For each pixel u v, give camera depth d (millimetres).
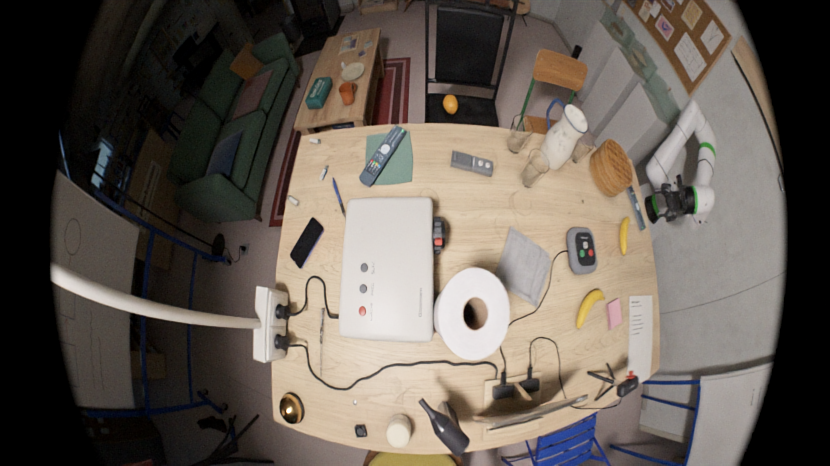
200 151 1003
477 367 507
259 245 1392
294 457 989
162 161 1142
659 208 672
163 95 1936
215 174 892
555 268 564
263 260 1361
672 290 818
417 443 457
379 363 517
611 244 573
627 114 1047
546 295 545
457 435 339
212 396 1048
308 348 526
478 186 635
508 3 1931
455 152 636
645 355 447
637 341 468
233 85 1236
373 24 2079
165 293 1276
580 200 618
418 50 1876
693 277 596
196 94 2280
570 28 1810
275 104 1421
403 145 678
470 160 635
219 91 1098
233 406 1051
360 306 461
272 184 1525
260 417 1053
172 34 1115
